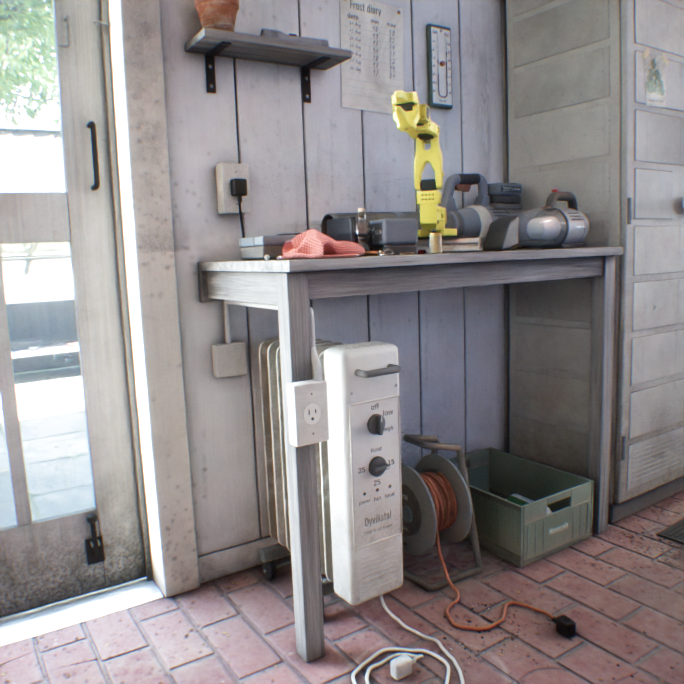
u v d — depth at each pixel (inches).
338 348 50.32
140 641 52.89
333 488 52.01
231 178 58.67
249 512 64.90
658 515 73.62
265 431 61.84
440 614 55.63
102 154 56.99
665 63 67.81
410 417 75.47
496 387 83.07
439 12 71.99
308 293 46.62
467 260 53.46
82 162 56.12
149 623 55.63
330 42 64.65
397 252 53.50
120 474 60.77
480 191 71.64
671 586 58.08
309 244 47.04
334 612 56.67
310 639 49.39
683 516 72.94
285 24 61.71
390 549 53.28
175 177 57.36
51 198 55.03
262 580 62.93
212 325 60.75
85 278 57.29
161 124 55.20
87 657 50.74
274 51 57.65
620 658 48.26
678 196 71.74
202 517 62.09
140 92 53.92
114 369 59.53
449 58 72.62
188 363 59.81
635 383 70.16
